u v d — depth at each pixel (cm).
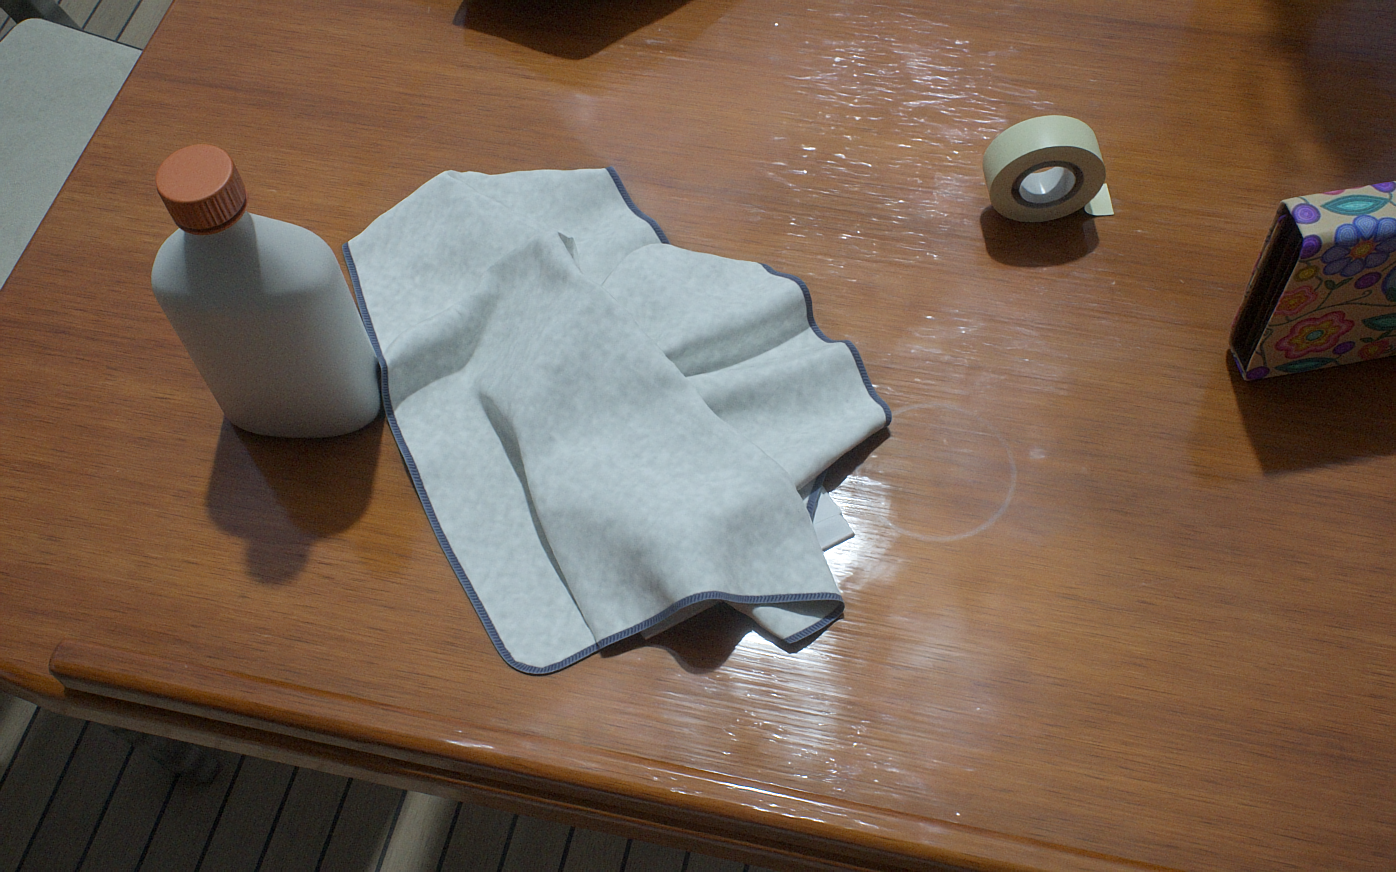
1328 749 60.4
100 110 115.0
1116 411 69.4
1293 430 68.4
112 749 141.3
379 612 65.7
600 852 133.9
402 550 67.3
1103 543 65.8
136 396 72.4
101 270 76.7
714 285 72.4
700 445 66.4
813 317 72.5
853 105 80.3
